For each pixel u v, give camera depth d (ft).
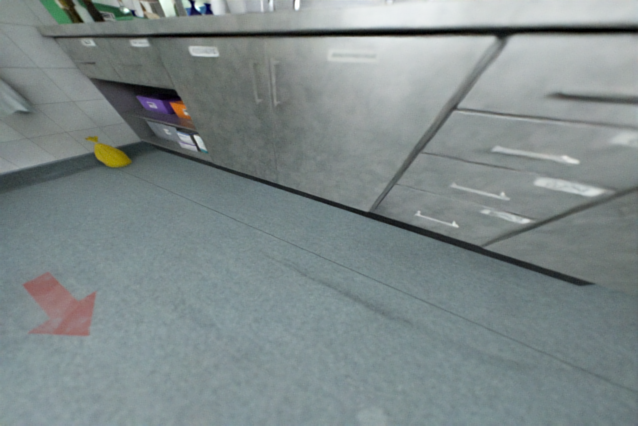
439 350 1.843
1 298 2.074
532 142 1.412
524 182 1.643
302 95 1.958
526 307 2.213
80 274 2.333
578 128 1.250
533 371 1.740
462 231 2.390
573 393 1.630
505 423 1.476
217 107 2.686
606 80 1.060
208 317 2.000
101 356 1.710
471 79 1.334
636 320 2.142
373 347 1.842
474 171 1.762
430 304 2.199
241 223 3.168
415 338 1.917
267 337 1.875
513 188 1.721
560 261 2.082
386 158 2.079
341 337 1.899
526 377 1.704
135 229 2.969
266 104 2.255
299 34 1.670
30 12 2.980
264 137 2.722
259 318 2.011
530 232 1.978
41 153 3.862
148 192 3.784
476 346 1.881
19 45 3.054
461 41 1.191
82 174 4.245
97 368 1.643
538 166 1.509
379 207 2.757
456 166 1.802
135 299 2.119
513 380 1.684
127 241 2.772
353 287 2.331
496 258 2.748
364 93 1.676
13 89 3.223
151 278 2.326
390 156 2.038
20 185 3.810
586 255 1.894
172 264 2.494
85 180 4.051
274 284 2.324
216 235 2.932
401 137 1.827
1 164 3.542
